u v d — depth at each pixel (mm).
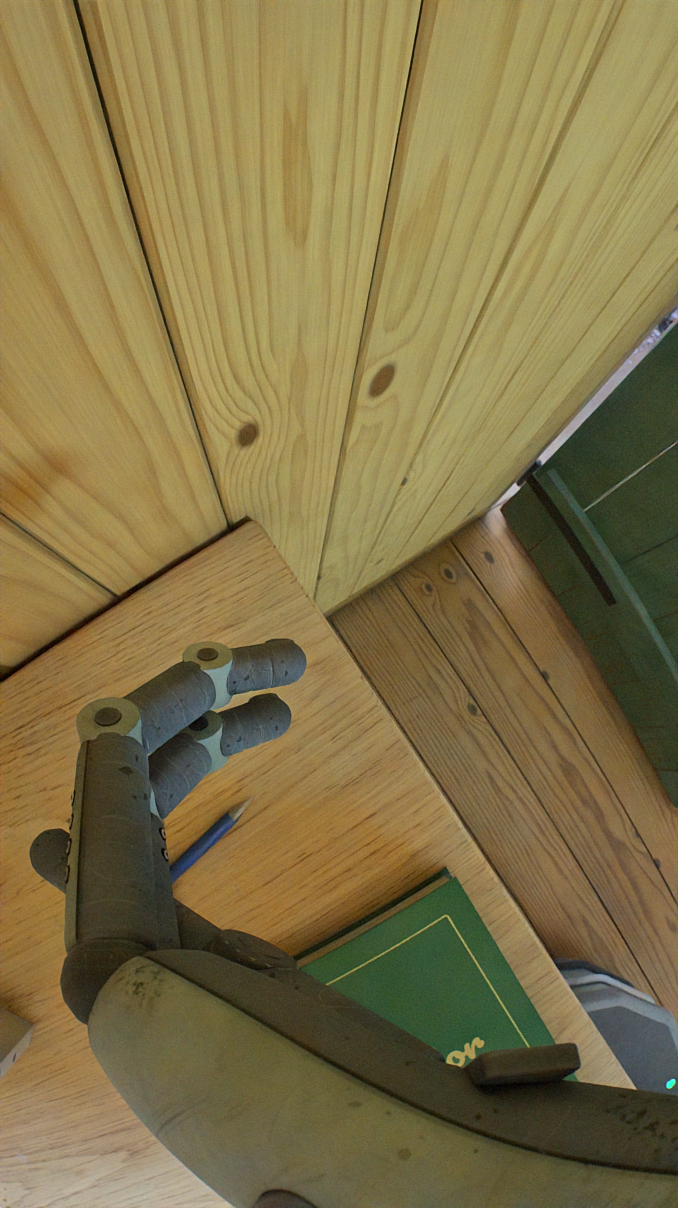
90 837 91
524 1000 275
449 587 1141
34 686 330
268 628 343
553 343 393
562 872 1022
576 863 1026
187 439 233
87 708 123
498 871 1022
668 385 584
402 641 1115
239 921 305
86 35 66
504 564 1156
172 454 237
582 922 998
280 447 298
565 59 118
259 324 189
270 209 138
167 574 349
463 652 1114
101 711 122
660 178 218
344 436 343
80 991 67
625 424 694
